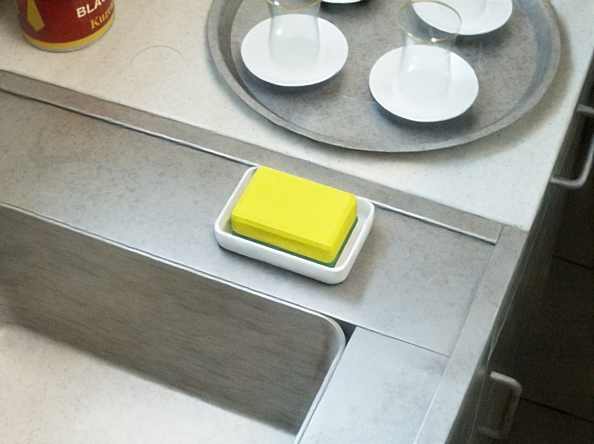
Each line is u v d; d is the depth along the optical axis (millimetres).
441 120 1054
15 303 1116
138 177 1025
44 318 1113
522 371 1932
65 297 1070
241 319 979
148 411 1086
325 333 945
